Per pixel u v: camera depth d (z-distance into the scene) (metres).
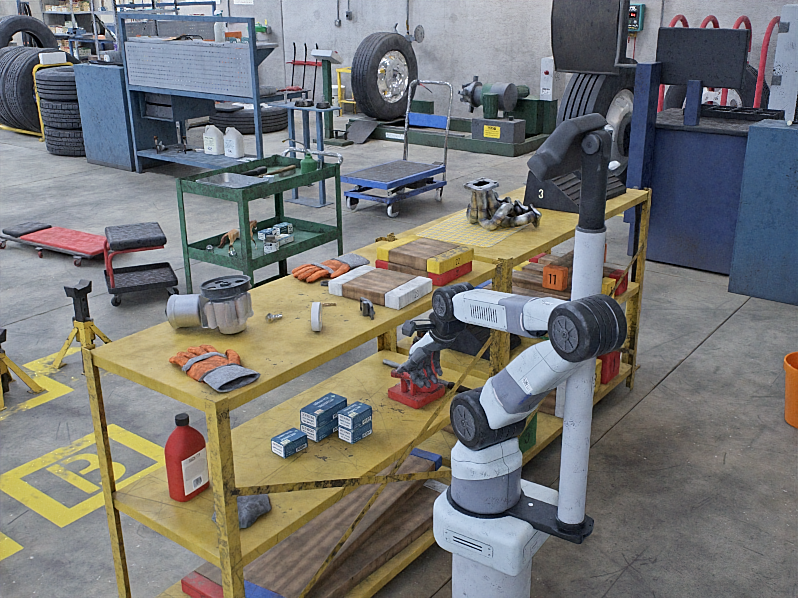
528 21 10.114
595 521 3.034
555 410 3.499
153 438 3.607
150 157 8.285
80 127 9.155
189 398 1.930
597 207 1.456
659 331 4.634
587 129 1.419
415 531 2.734
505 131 9.042
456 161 8.888
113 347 2.171
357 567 2.555
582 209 1.469
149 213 7.036
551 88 9.413
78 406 3.882
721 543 2.913
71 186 7.967
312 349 2.148
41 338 4.617
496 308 1.587
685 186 5.430
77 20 15.368
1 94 10.056
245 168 4.610
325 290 2.550
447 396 2.655
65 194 7.675
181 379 1.995
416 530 2.738
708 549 2.883
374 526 2.699
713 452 3.464
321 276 2.632
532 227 3.163
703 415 3.753
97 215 6.990
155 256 5.953
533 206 3.116
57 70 9.433
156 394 3.986
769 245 4.965
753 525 3.006
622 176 6.051
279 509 2.226
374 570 2.599
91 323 4.269
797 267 4.905
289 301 2.466
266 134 10.497
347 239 6.297
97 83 8.458
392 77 10.500
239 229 4.395
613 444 3.528
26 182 8.137
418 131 9.735
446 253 2.615
